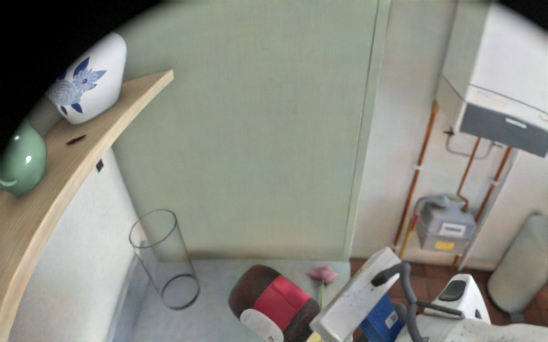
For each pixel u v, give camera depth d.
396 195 1.594
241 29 0.364
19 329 0.363
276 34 0.383
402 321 0.335
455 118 0.915
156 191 0.687
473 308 0.286
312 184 0.708
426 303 0.272
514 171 1.360
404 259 2.029
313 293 0.850
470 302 0.283
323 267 0.810
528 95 0.741
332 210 0.779
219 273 0.862
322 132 0.585
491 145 1.209
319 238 0.866
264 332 0.426
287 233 0.848
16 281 0.194
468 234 1.555
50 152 0.281
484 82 0.744
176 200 0.722
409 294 0.272
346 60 0.437
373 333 0.291
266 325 0.418
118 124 0.305
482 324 0.240
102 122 0.304
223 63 0.426
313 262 0.893
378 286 0.272
